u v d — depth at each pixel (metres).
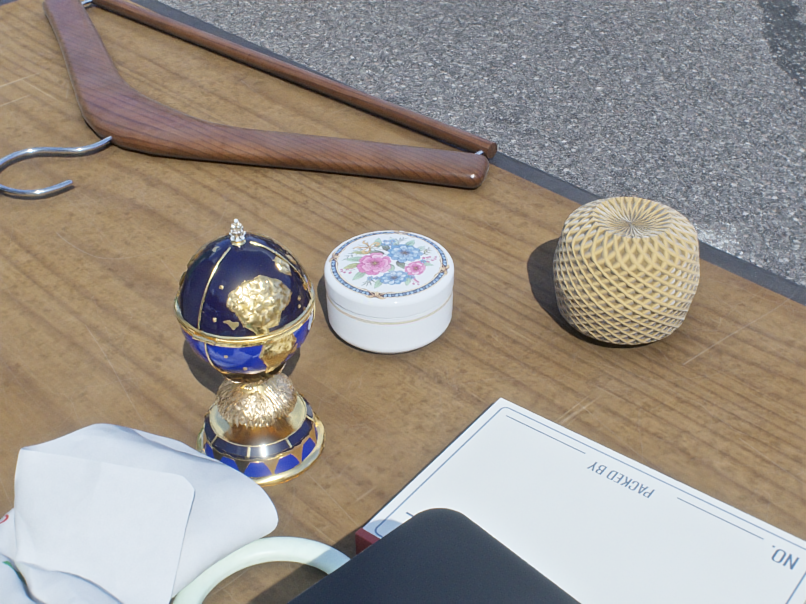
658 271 0.521
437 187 0.678
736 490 0.480
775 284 0.597
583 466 0.476
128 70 0.811
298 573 0.447
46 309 0.586
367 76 2.481
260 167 0.700
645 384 0.535
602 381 0.537
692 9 2.754
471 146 0.702
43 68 0.815
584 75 2.474
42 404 0.528
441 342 0.561
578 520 0.452
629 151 2.207
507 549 0.325
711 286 0.596
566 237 0.541
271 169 0.697
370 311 0.533
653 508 0.456
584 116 2.323
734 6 2.766
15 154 0.699
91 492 0.430
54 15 0.859
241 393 0.480
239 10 2.779
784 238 1.961
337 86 0.761
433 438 0.507
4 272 0.613
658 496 0.462
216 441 0.487
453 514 0.336
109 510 0.427
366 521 0.469
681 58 2.537
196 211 0.660
